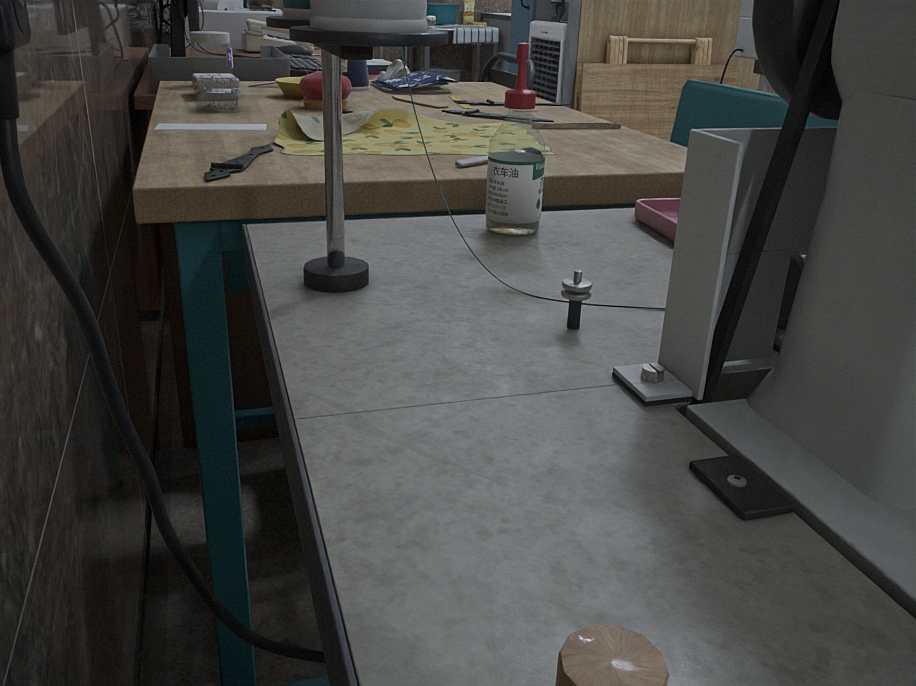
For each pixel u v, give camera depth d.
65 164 0.758
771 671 0.249
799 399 0.379
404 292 0.548
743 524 0.318
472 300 0.538
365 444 0.365
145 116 1.982
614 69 3.674
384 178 0.778
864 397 0.344
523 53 0.641
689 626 0.266
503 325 0.500
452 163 0.856
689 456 0.364
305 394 0.407
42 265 0.615
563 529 0.311
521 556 0.296
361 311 0.514
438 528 0.310
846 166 0.348
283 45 2.501
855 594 0.283
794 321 0.384
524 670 0.246
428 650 0.252
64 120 0.774
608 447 0.369
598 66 3.649
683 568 0.293
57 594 0.569
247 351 1.779
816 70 0.365
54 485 0.590
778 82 0.394
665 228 0.686
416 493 0.330
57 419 0.621
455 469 0.348
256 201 0.744
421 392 0.413
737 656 0.254
